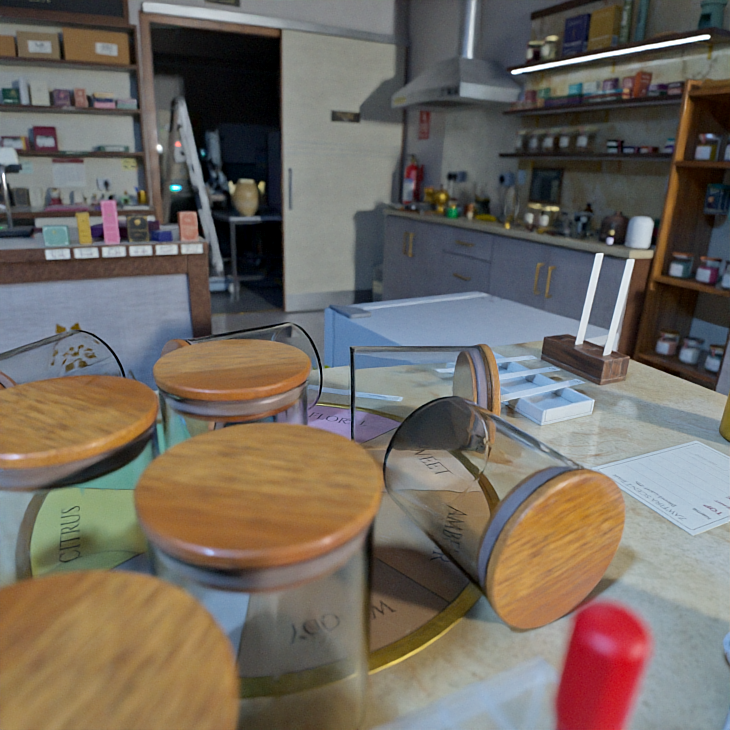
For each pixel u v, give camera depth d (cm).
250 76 730.9
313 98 412.5
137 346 188.5
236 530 18.6
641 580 34.8
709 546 38.2
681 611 32.2
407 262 384.8
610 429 56.1
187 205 749.6
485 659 28.7
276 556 17.7
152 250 177.0
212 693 12.7
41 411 26.7
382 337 107.6
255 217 479.0
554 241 254.4
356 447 24.5
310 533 18.6
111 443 24.6
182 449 23.7
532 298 275.5
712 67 222.5
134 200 369.7
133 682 12.9
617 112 268.1
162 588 15.9
